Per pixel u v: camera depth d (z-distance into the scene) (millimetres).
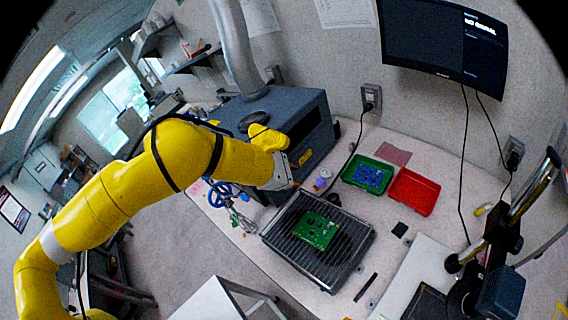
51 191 1495
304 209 568
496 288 111
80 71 964
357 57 536
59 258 117
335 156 717
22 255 68
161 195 189
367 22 386
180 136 169
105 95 2898
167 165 169
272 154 368
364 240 428
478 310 131
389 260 461
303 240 478
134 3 882
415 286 386
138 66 2066
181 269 1808
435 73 308
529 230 306
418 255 421
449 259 363
